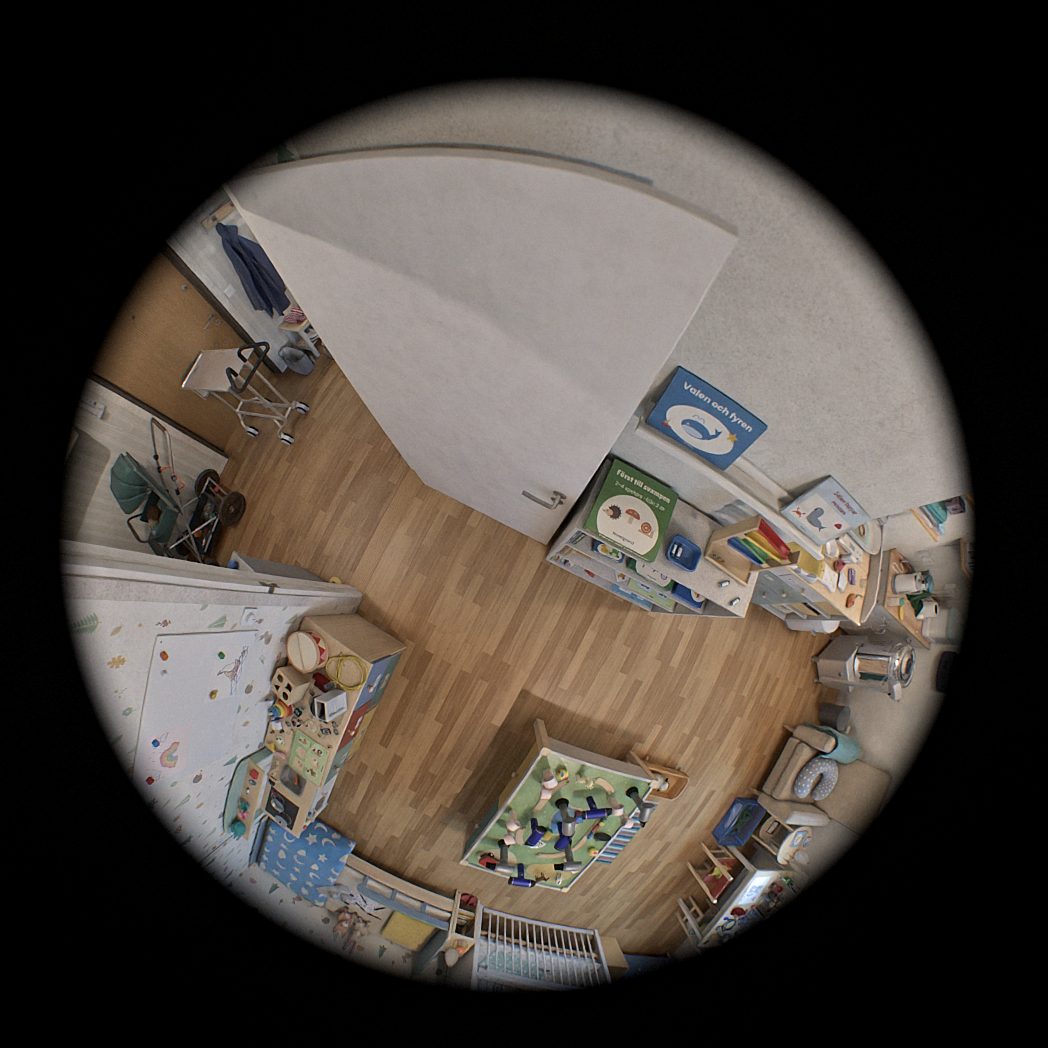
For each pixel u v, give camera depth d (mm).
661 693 2031
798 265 258
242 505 2147
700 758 1925
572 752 1599
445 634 2087
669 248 242
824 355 356
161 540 1433
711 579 1124
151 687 529
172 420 1550
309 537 2175
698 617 2127
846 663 1611
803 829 1300
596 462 844
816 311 300
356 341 752
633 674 2057
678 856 1723
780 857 1257
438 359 707
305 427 2332
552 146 263
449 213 296
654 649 2088
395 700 1996
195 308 1270
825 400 432
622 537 1096
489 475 1387
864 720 1534
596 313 399
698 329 507
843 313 267
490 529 2210
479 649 2075
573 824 1208
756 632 2106
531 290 406
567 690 2036
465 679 2038
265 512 2201
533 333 502
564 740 1970
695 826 1788
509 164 204
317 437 2315
